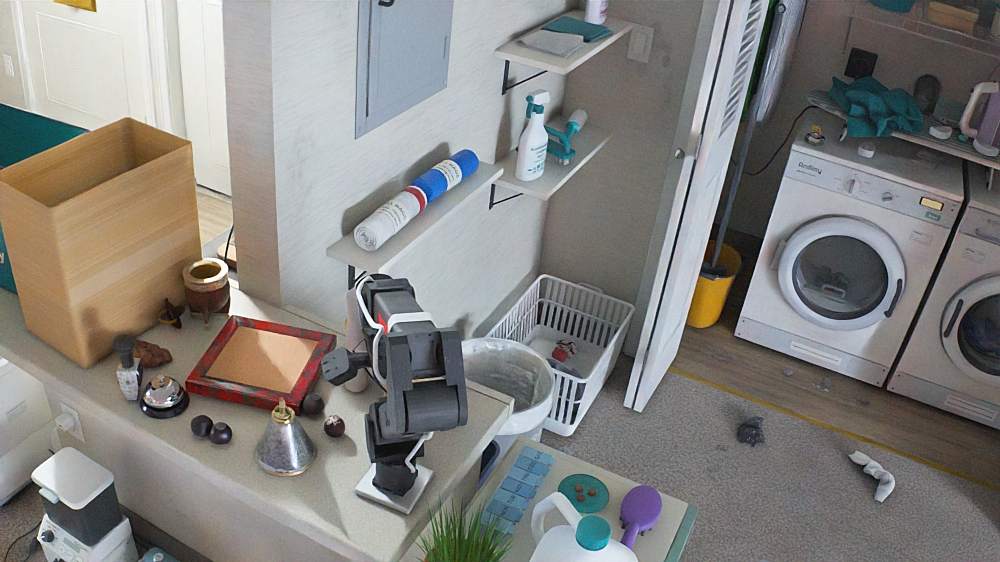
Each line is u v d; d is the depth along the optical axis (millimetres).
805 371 3120
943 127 2710
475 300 2616
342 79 1555
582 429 2746
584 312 3119
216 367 1418
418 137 1914
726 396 2955
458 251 2359
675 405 2890
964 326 2994
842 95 2786
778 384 3039
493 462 2071
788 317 3094
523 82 2231
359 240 1707
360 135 1674
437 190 1887
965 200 2669
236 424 1346
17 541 2098
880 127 2656
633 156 2738
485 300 2701
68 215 1264
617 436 2733
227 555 2003
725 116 2347
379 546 1175
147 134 1518
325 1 1423
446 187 1920
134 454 1985
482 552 1191
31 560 2056
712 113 2232
